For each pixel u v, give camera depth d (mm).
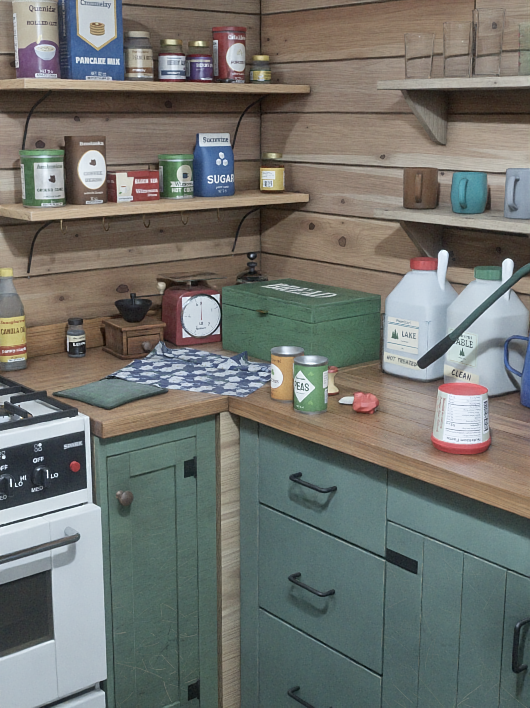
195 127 2934
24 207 2514
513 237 2434
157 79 2827
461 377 2352
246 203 2805
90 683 2240
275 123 3028
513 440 2029
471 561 1889
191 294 2823
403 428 2105
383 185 2730
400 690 2086
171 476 2320
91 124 2723
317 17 2832
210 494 2394
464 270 2561
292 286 2779
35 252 2684
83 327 2790
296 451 2233
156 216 2903
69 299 2772
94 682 2247
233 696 2528
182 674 2436
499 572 1841
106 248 2818
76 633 2194
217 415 2353
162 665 2401
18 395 2213
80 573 2173
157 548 2330
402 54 2617
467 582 1904
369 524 2087
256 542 2394
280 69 2977
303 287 2765
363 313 2624
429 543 1965
